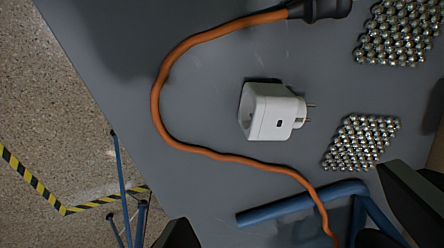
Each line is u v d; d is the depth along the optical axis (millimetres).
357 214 417
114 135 1163
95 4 203
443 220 52
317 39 252
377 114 322
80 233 1537
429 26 261
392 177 72
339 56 267
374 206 370
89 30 212
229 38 236
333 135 330
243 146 313
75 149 1204
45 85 1015
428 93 318
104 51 224
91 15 207
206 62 245
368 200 378
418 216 62
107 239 1613
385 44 259
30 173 1234
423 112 335
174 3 212
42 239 1509
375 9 238
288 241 458
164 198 340
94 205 1427
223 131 295
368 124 330
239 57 248
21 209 1352
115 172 1323
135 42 224
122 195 1054
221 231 405
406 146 367
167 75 238
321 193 374
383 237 336
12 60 944
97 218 1491
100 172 1306
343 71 278
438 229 53
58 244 1558
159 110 265
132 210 1505
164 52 233
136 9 210
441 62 294
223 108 278
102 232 1567
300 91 283
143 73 241
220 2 218
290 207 371
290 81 273
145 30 220
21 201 1322
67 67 992
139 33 220
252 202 378
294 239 458
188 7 216
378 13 239
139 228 1107
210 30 224
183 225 104
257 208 388
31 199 1326
